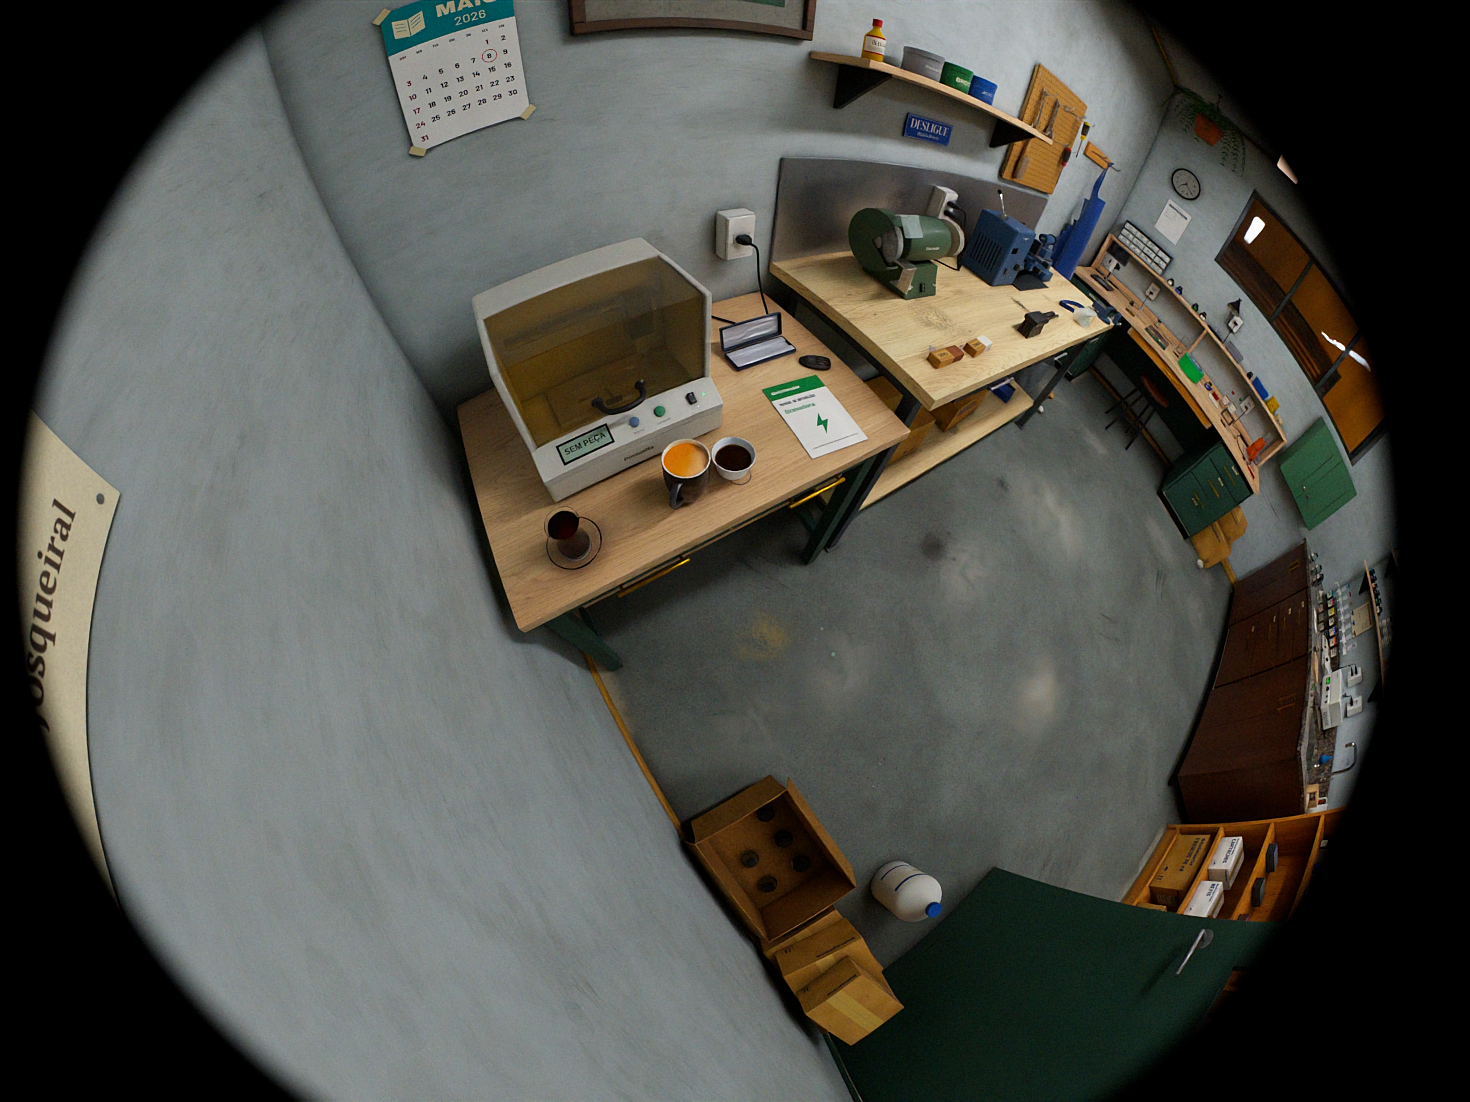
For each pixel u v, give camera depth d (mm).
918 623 1478
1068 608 1490
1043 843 1046
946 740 1282
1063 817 1082
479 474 790
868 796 1212
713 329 982
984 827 1118
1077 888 906
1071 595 1517
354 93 196
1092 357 2062
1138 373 1894
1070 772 1167
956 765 1238
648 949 396
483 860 263
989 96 477
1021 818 1112
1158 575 1556
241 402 175
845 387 902
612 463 739
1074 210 1187
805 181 772
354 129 253
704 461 692
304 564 229
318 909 88
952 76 439
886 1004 540
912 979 752
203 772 70
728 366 920
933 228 782
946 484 1755
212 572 125
